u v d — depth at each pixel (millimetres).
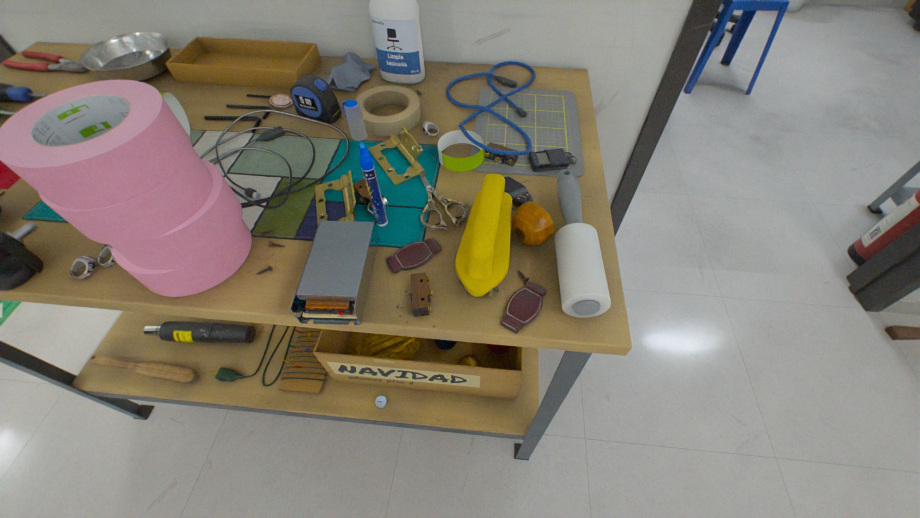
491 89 741
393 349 968
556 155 604
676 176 1788
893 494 1040
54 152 329
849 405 1178
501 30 769
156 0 786
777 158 1866
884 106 2130
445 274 489
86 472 1067
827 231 1592
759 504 1026
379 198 499
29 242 518
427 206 549
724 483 1055
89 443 1110
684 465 1080
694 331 1323
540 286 479
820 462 1086
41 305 1377
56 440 1115
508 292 474
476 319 452
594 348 441
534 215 477
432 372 852
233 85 751
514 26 761
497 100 702
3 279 464
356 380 941
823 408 1173
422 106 710
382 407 926
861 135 1975
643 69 802
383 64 732
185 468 1073
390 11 654
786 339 1307
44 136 360
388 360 821
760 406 1176
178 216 403
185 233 412
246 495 1035
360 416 916
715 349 1285
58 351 1275
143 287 477
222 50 811
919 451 1103
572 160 613
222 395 944
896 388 1209
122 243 392
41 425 1139
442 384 906
